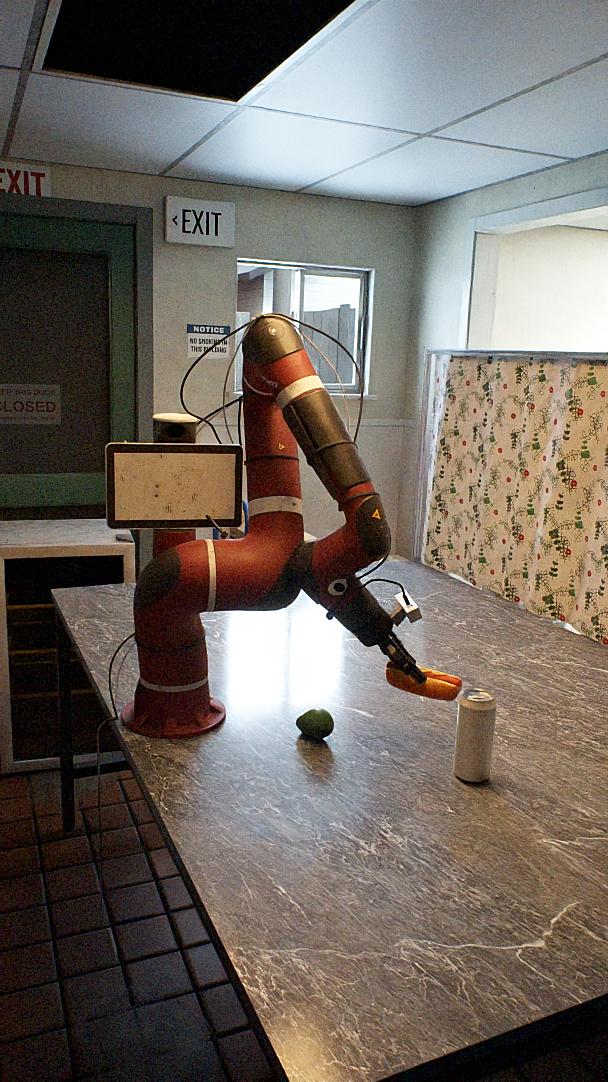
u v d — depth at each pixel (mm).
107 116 2536
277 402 1464
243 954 1012
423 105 2312
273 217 3639
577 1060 1844
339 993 956
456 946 1040
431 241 3791
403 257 3925
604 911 1118
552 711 1755
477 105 2298
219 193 3525
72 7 1754
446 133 2598
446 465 2823
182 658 1570
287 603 1533
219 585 1470
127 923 2227
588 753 1572
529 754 1558
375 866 1197
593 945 1052
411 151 2839
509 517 2562
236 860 1198
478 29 1764
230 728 1616
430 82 2113
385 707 1742
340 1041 889
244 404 1620
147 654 1567
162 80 2208
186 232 3463
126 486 1510
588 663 2046
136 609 1531
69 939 2157
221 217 3506
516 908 1117
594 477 2221
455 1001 951
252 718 1664
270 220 3636
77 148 2964
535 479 2434
